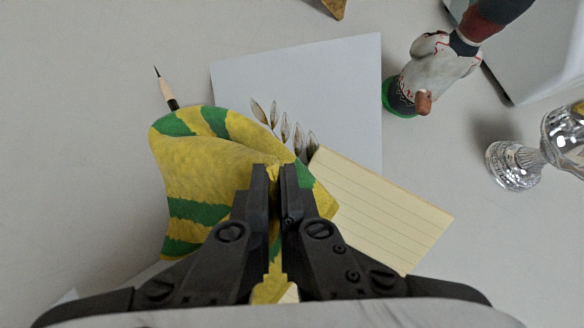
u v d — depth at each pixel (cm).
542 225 29.0
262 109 18.5
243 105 19.1
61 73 24.6
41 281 19.0
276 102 18.0
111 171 22.5
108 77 25.3
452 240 26.3
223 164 13.8
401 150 28.9
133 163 23.0
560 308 26.0
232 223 8.0
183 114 17.4
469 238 26.8
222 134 18.9
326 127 17.1
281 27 31.6
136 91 25.4
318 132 17.4
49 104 23.4
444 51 22.2
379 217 16.5
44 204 20.7
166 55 27.3
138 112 24.7
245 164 12.7
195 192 17.0
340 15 33.1
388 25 35.3
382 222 16.6
